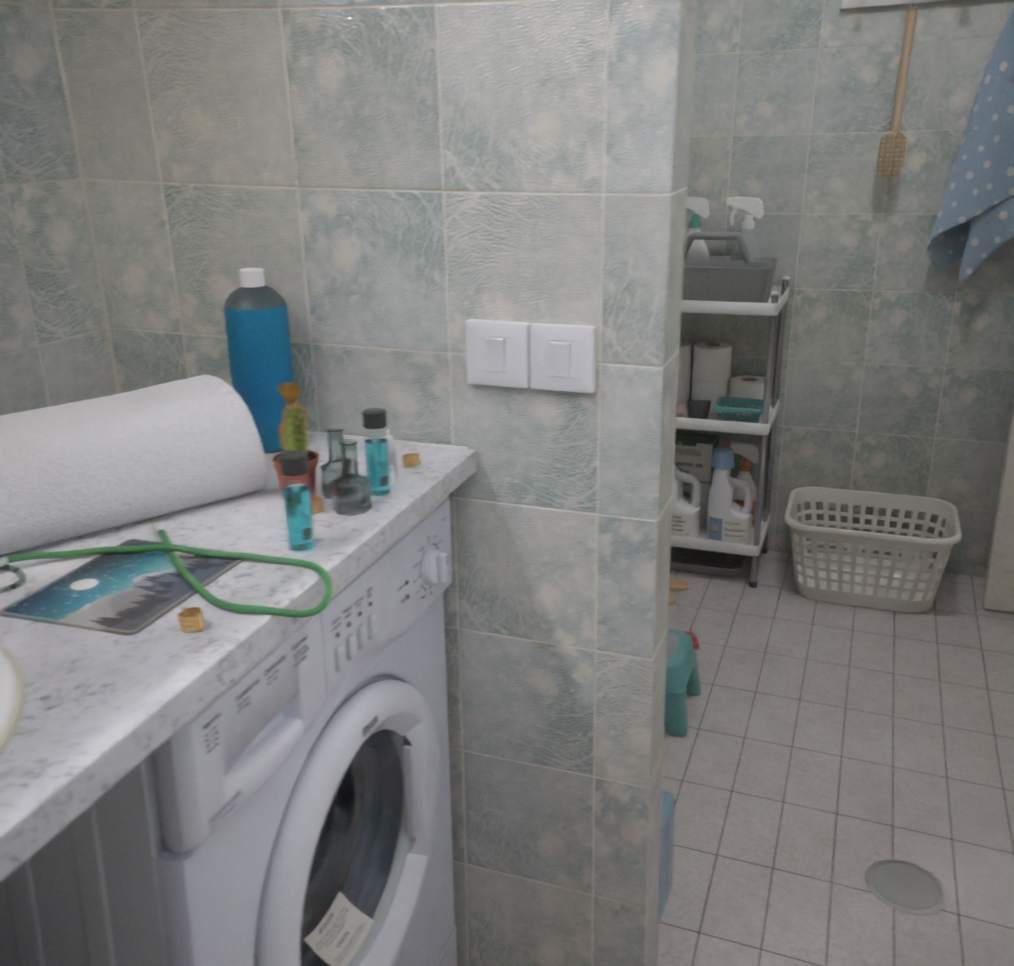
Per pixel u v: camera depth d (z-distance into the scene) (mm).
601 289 1278
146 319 1515
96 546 1110
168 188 1432
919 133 2771
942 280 2864
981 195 2682
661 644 1478
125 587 1008
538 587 1446
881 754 2268
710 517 3041
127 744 784
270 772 1044
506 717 1536
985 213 2705
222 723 954
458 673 1539
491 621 1490
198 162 1404
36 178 1398
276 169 1370
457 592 1494
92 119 1436
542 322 1317
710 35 2857
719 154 2943
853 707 2437
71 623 942
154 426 1161
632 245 1248
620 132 1211
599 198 1243
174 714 833
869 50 2749
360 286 1385
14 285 1379
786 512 2932
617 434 1333
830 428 3088
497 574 1461
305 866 1112
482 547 1455
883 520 3127
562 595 1437
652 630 1409
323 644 1119
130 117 1416
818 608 2903
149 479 1147
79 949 1031
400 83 1278
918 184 2809
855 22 2740
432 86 1266
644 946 1586
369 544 1126
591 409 1333
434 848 1541
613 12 1173
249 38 1324
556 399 1345
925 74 2727
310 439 1454
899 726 2367
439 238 1326
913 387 2977
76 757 756
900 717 2401
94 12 1383
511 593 1464
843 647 2699
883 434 3045
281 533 1135
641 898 1560
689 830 2035
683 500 3088
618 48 1183
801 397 3086
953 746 2299
